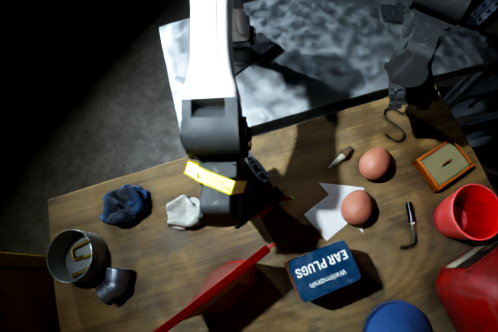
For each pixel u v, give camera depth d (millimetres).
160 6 2027
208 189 345
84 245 588
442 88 1639
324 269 436
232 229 584
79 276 566
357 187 595
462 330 441
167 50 820
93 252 532
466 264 449
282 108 728
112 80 1819
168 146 1625
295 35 807
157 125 1678
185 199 591
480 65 746
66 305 550
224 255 567
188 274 559
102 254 563
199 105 355
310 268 438
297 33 809
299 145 638
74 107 1770
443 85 1646
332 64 764
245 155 364
